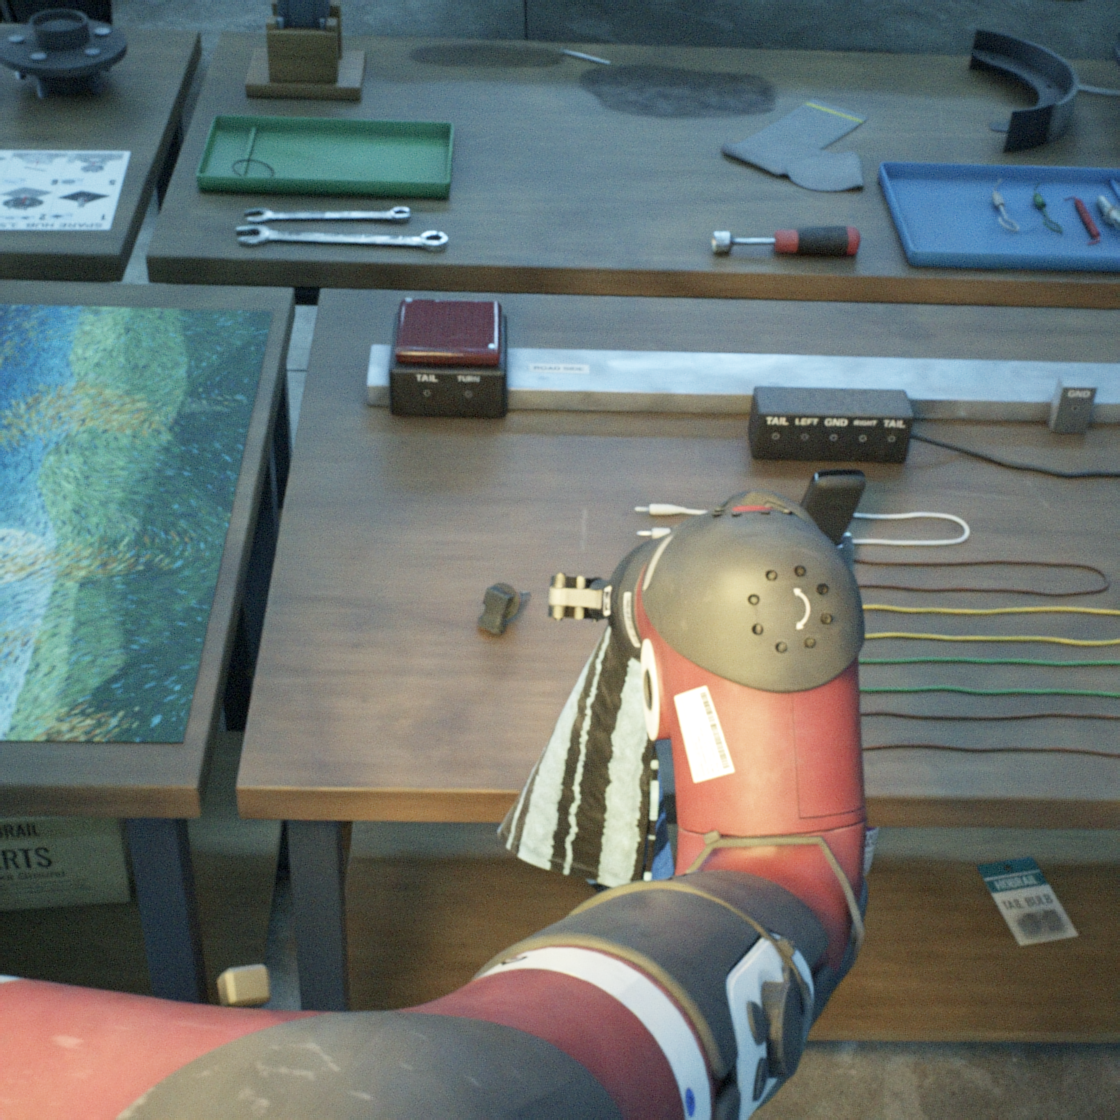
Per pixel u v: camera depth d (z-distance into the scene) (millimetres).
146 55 2376
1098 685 1449
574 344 1836
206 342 1804
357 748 1353
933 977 2005
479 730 1374
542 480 1642
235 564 1523
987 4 5052
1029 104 2379
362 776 1329
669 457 1681
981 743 1388
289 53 2262
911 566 1564
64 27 2271
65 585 1489
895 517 1617
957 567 1566
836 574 753
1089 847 2175
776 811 748
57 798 1317
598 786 1162
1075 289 2000
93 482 1606
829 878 742
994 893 2106
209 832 2130
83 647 1428
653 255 1997
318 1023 416
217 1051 405
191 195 2062
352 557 1538
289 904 2325
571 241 2014
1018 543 1598
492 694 1408
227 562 1525
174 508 1580
